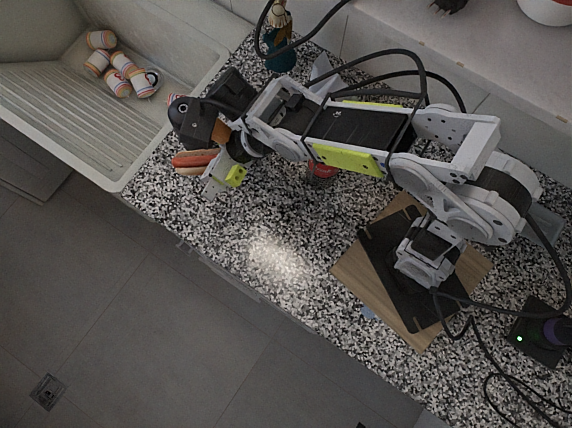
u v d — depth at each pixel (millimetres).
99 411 1591
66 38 1301
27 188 1636
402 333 777
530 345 772
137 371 1627
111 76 1249
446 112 419
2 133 1396
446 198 417
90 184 1826
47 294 1705
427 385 768
